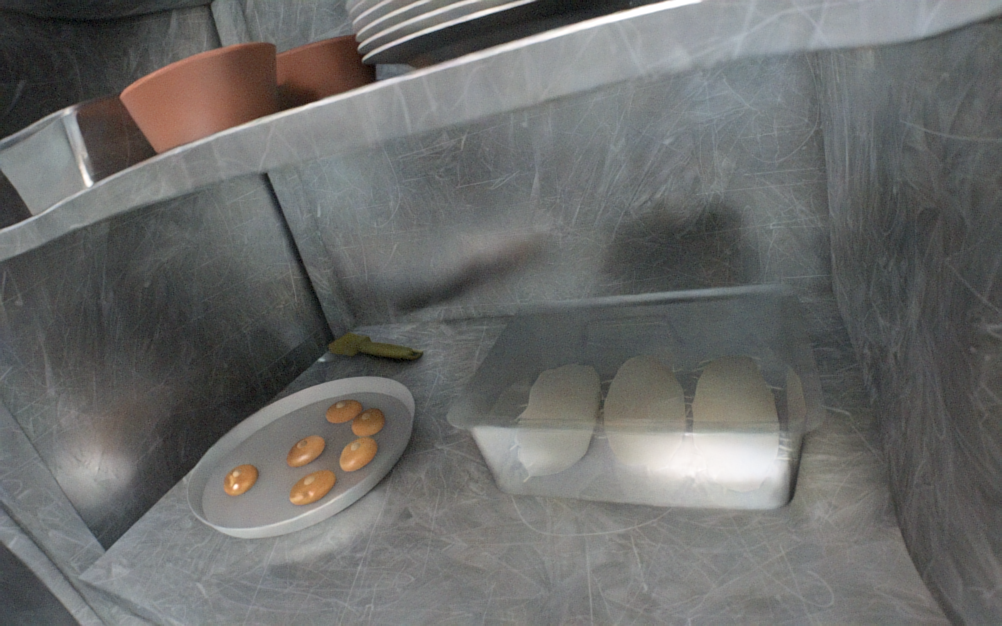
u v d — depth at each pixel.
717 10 0.173
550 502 0.527
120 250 0.725
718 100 0.705
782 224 0.741
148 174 0.297
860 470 0.450
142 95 0.299
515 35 0.284
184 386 0.804
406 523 0.550
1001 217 0.211
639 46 0.187
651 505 0.492
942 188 0.264
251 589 0.509
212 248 0.871
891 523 0.382
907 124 0.309
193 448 0.806
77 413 0.638
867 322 0.528
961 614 0.302
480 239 0.916
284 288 1.002
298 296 1.032
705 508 0.472
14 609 0.645
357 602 0.471
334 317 1.072
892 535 0.372
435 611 0.445
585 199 0.823
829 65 0.541
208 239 0.865
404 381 0.831
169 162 0.287
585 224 0.840
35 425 0.579
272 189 0.996
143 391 0.741
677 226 0.793
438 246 0.952
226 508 0.638
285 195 0.984
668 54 0.184
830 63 0.533
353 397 0.817
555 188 0.832
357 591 0.483
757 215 0.748
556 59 0.198
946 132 0.249
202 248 0.853
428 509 0.561
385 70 0.848
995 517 0.246
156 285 0.776
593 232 0.841
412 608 0.453
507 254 0.910
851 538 0.387
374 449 0.664
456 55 0.299
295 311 1.022
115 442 0.688
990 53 0.216
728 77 0.688
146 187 0.302
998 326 0.219
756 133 0.705
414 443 0.674
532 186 0.844
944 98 0.247
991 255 0.219
